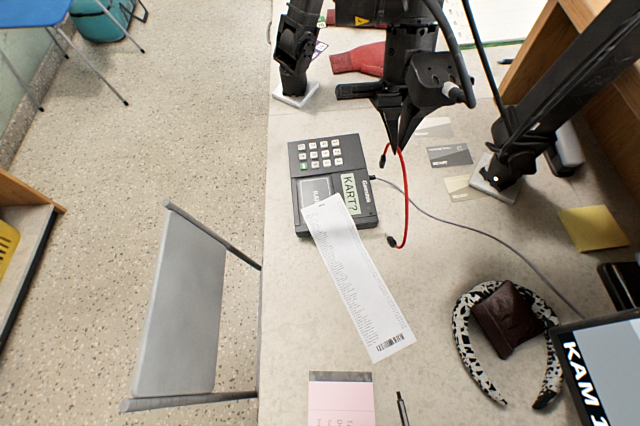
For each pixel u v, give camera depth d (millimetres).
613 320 309
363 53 782
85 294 1354
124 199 1565
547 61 607
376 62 767
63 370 1221
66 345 1263
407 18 325
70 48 2159
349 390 463
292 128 712
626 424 303
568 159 578
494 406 450
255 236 1425
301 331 513
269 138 703
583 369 347
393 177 635
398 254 561
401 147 430
